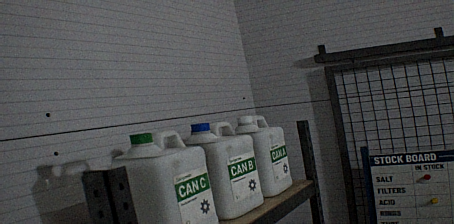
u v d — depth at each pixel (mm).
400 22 1640
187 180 825
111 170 600
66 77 1076
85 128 1103
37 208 926
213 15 1799
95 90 1157
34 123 968
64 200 997
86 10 1171
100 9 1221
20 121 935
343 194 1805
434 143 1610
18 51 959
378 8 1677
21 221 882
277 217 1042
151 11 1433
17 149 915
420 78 1621
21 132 932
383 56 1686
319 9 1798
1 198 853
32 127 961
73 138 1062
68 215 997
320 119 1835
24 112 949
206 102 1633
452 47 1550
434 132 1608
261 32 1936
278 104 1923
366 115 1738
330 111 1811
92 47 1172
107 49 1223
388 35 1668
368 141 1740
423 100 1622
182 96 1506
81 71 1124
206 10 1755
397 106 1674
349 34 1746
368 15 1700
